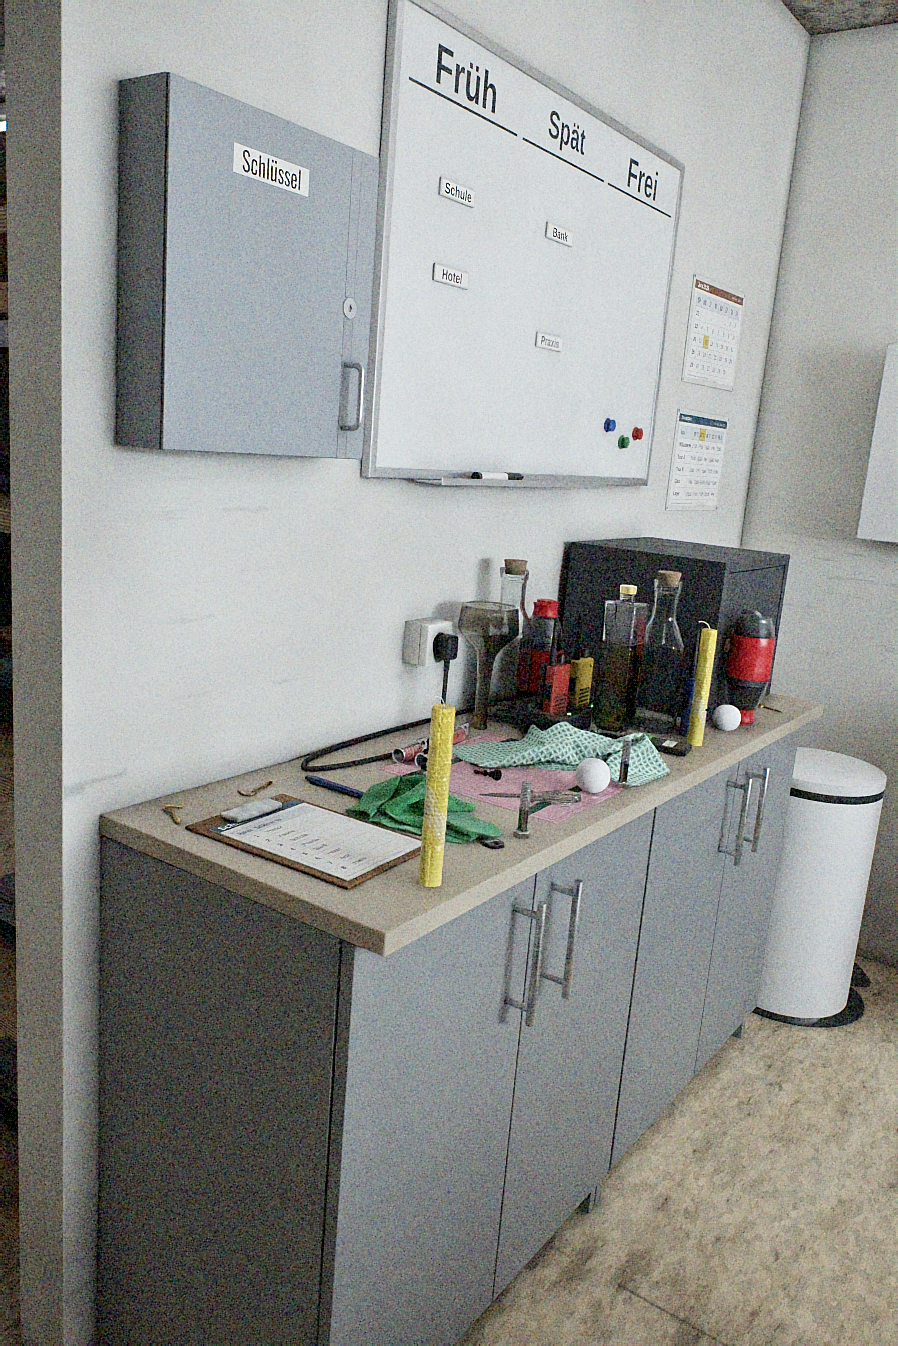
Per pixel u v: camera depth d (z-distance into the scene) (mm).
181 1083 1254
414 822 1308
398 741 1679
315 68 1332
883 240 2582
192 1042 1231
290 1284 1186
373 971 1093
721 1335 1574
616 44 1896
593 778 1469
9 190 1136
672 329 2299
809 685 2832
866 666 2739
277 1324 1209
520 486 1780
